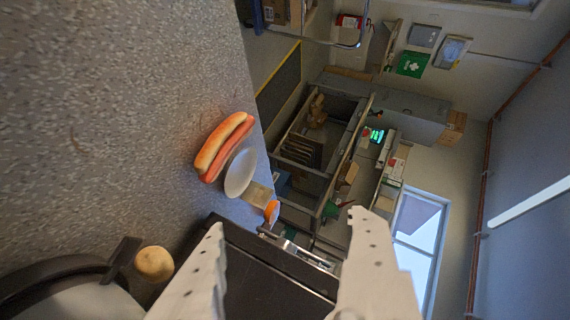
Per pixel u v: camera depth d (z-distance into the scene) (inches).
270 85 97.37
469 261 100.95
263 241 15.09
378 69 140.16
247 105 17.09
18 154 6.96
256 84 87.91
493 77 119.80
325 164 133.46
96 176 9.22
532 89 108.10
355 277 2.51
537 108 98.91
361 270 2.60
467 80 126.44
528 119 102.13
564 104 84.36
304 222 116.67
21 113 6.71
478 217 104.64
